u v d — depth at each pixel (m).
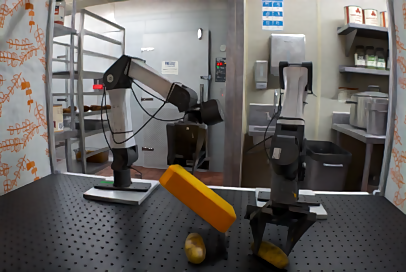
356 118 1.841
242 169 2.464
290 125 0.604
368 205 0.777
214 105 0.752
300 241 0.600
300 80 0.649
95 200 0.837
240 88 1.580
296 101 0.622
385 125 1.485
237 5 1.505
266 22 2.215
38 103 0.999
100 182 0.936
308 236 0.621
